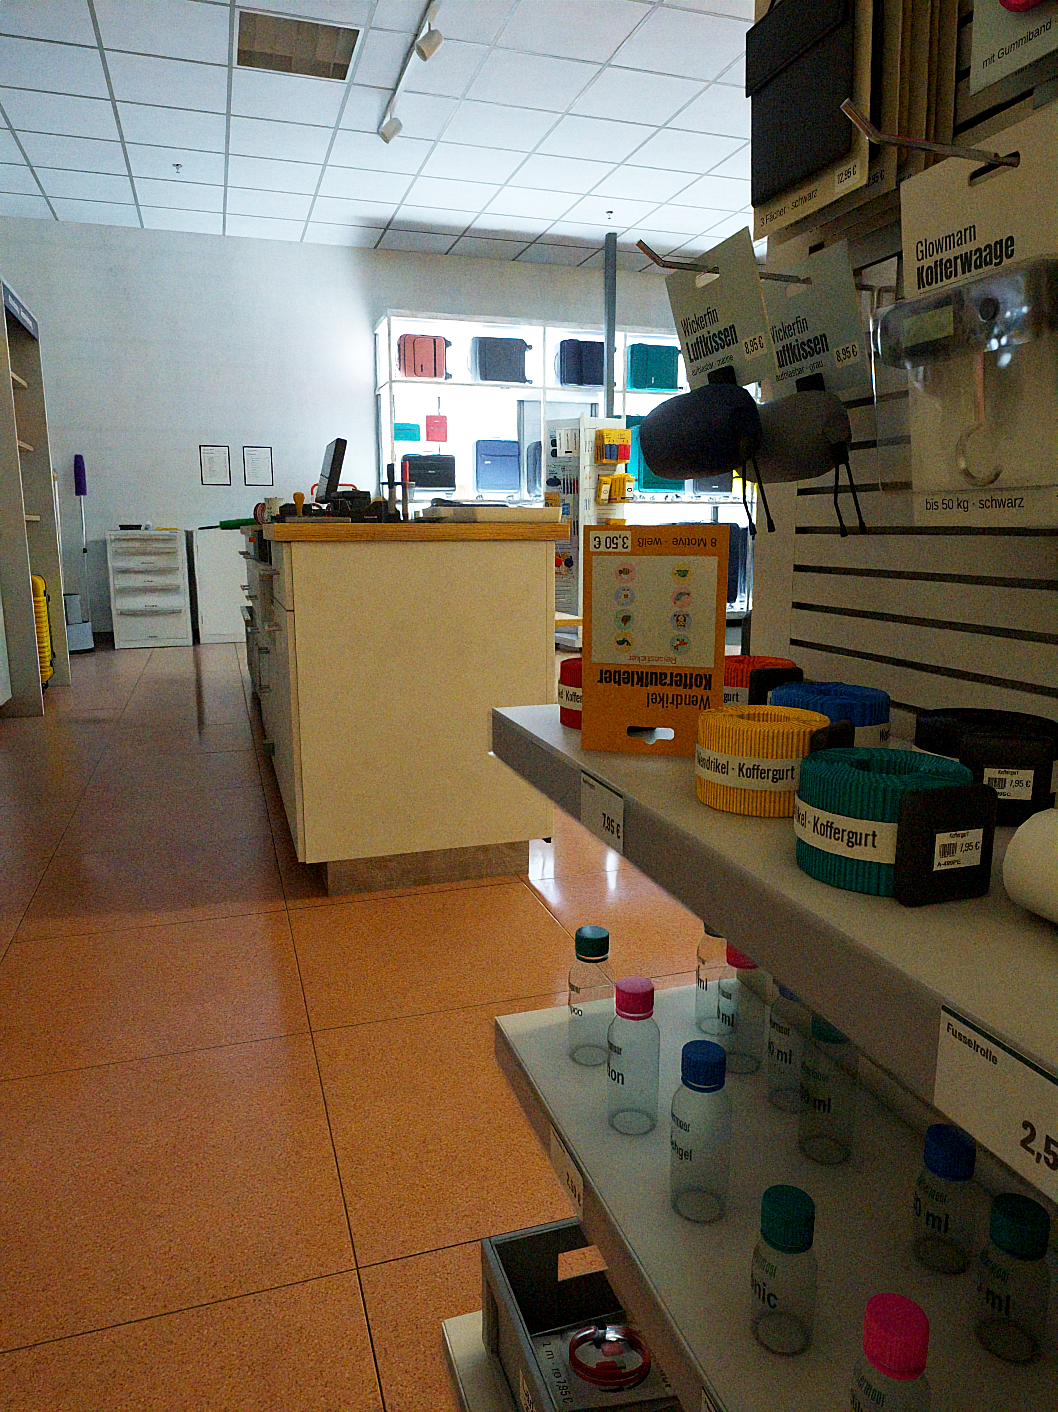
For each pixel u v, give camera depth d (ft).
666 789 1.925
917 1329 1.476
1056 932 1.243
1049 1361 1.749
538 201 22.354
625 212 23.140
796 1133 2.409
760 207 2.436
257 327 25.517
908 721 2.361
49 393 24.278
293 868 8.511
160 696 17.251
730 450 2.130
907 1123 2.454
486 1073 5.306
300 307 25.761
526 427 28.196
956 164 1.617
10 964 6.641
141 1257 3.969
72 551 25.077
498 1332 2.904
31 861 8.698
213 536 24.757
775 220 2.381
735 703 2.491
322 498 10.631
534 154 19.543
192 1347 3.532
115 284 24.310
